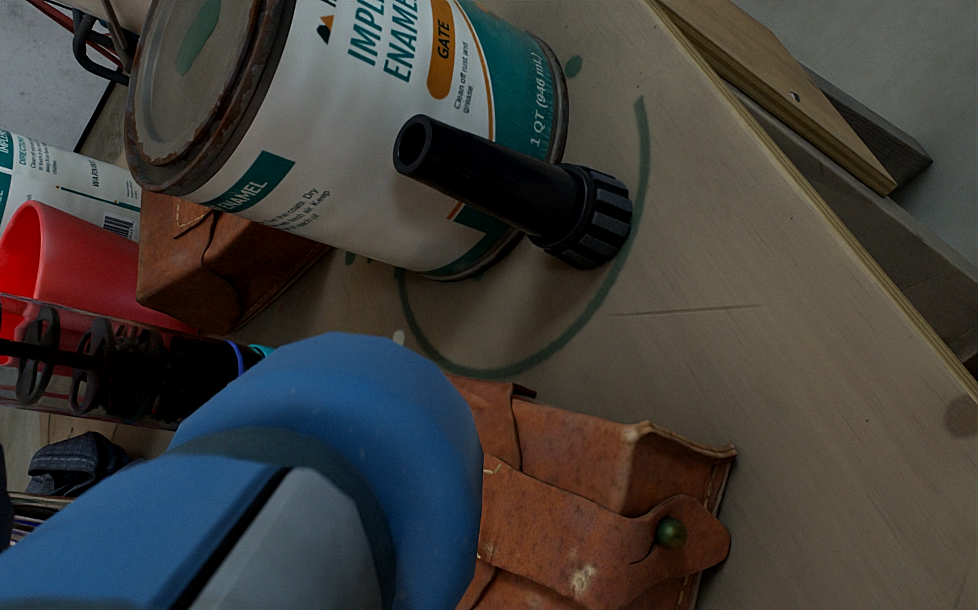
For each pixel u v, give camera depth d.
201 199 0.299
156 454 0.549
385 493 0.064
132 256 0.516
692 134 0.296
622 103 0.323
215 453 0.056
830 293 0.249
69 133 3.307
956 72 1.004
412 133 0.271
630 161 0.314
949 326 0.651
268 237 0.430
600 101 0.331
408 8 0.295
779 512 0.247
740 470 0.258
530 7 0.373
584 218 0.295
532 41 0.349
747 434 0.259
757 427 0.257
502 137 0.321
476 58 0.313
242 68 0.269
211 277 0.445
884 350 0.235
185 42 0.306
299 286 0.464
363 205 0.309
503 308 0.346
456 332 0.364
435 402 0.070
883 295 0.239
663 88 0.310
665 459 0.241
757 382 0.260
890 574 0.222
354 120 0.285
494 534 0.250
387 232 0.325
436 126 0.262
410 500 0.064
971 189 0.966
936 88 1.017
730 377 0.267
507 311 0.344
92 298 0.486
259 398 0.063
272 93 0.268
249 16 0.266
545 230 0.296
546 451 0.250
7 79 3.082
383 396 0.064
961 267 0.614
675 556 0.242
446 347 0.367
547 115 0.334
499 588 0.252
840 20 1.125
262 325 0.485
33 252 0.546
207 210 0.438
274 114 0.271
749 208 0.274
